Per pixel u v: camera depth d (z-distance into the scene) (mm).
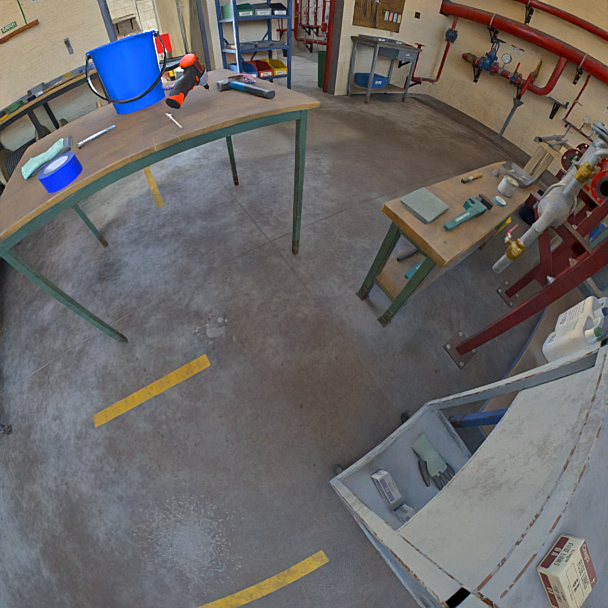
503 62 1891
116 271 1271
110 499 726
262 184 1614
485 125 2800
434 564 158
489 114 2626
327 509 752
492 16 1410
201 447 862
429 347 1054
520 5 1089
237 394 967
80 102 1398
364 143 1971
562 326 814
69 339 1064
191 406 939
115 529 665
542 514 116
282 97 632
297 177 876
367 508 375
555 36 1042
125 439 856
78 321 1116
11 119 851
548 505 118
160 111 625
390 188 1622
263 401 955
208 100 643
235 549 673
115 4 2383
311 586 598
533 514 124
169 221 1453
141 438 864
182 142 545
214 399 956
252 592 584
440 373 993
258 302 1168
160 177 1719
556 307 928
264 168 1718
